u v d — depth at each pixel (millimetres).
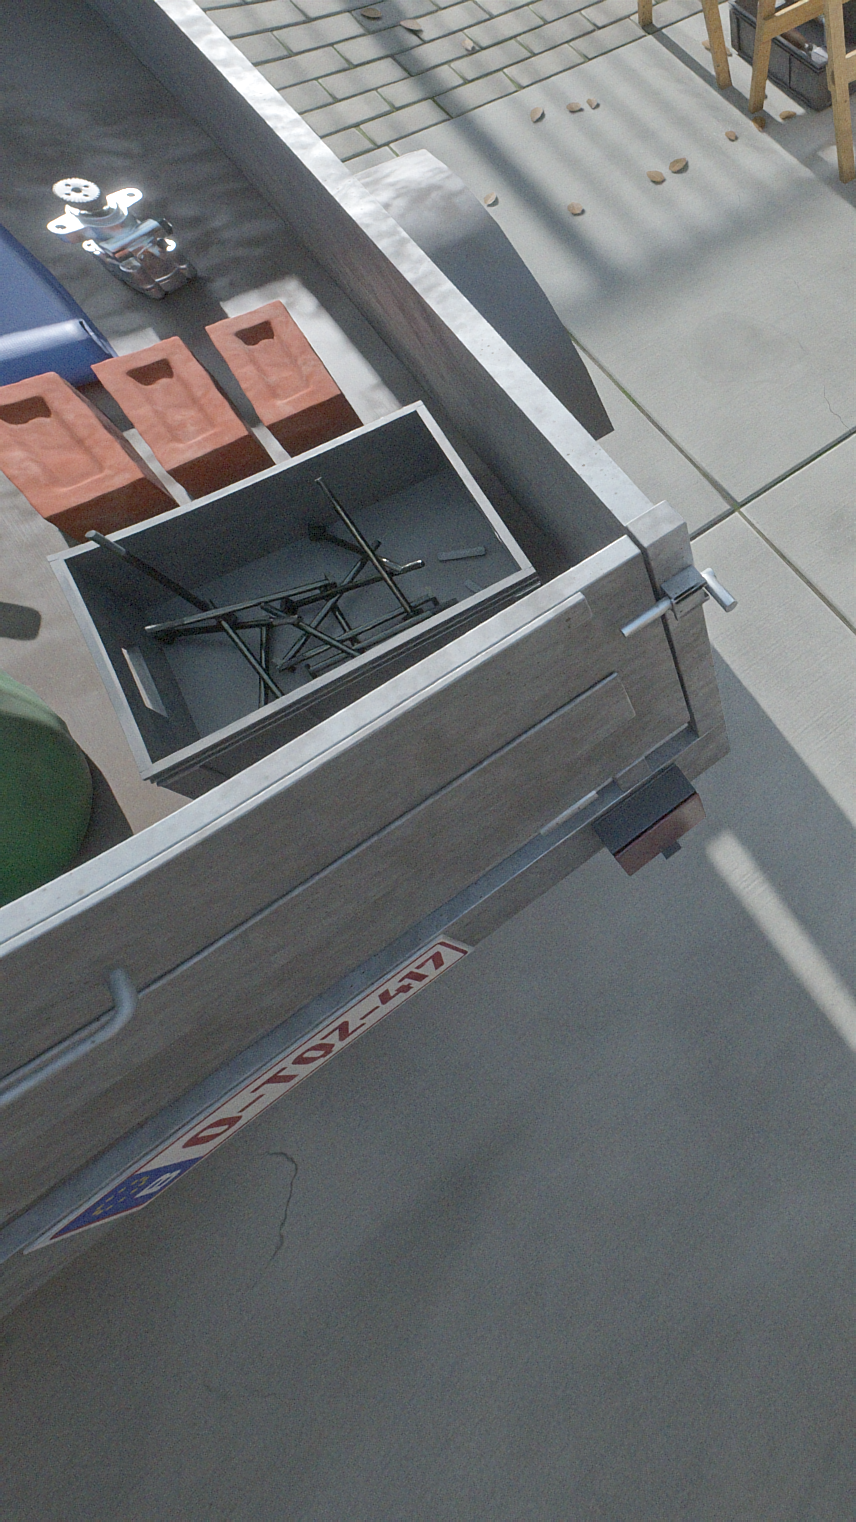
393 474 1064
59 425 1079
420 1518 1068
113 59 1502
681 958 1320
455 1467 1078
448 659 609
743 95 2416
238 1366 1126
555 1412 1089
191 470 1053
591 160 2277
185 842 548
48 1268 880
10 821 812
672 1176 1186
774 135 2329
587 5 2625
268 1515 1082
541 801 856
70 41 1509
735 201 2198
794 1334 1111
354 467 1023
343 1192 1186
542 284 2050
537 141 2314
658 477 1773
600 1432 1081
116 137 1421
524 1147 1203
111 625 905
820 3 2205
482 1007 1288
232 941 658
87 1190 827
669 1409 1086
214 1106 851
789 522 1717
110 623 906
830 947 1328
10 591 1031
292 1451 1096
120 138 1421
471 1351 1113
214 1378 1124
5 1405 1141
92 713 957
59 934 533
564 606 630
